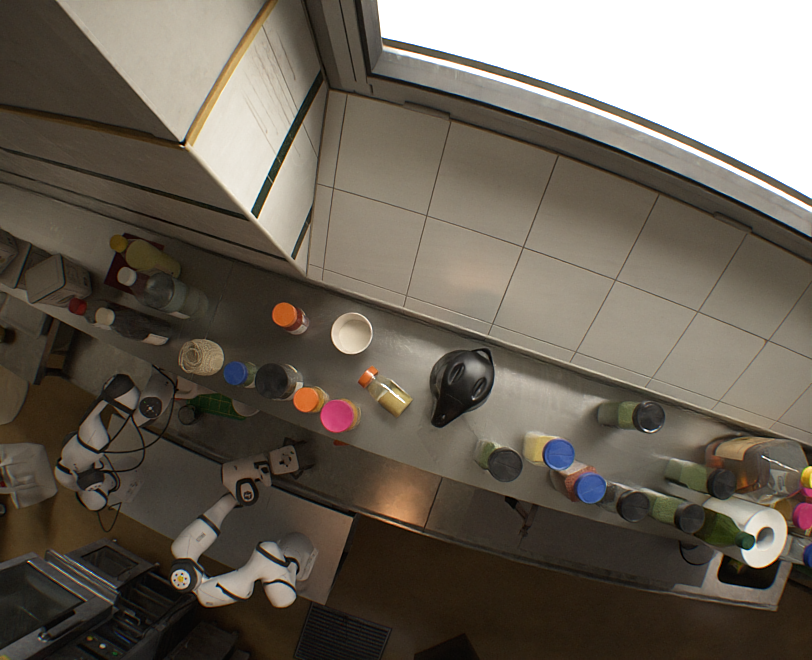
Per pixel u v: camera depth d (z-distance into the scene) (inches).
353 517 72.90
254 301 45.24
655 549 69.04
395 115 31.16
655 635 97.56
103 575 82.75
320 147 33.75
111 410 108.16
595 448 42.66
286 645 98.22
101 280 45.77
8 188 48.14
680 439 42.66
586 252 33.70
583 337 38.18
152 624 71.84
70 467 48.04
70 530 102.34
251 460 63.27
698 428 42.81
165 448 74.64
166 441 74.85
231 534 72.20
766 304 31.77
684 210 29.74
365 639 103.63
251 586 56.55
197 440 72.66
